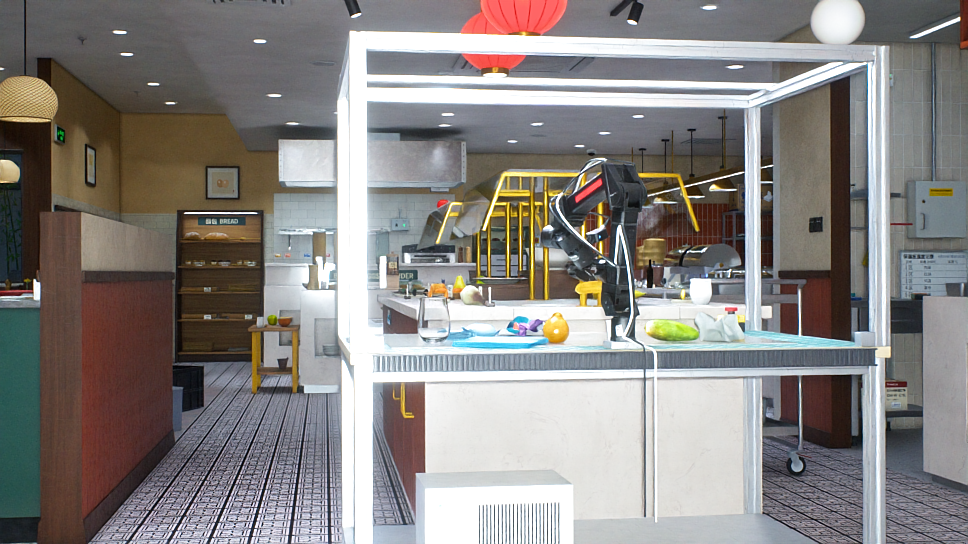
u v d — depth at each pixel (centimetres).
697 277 1267.1
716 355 304.2
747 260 404.1
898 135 802.3
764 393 947.9
